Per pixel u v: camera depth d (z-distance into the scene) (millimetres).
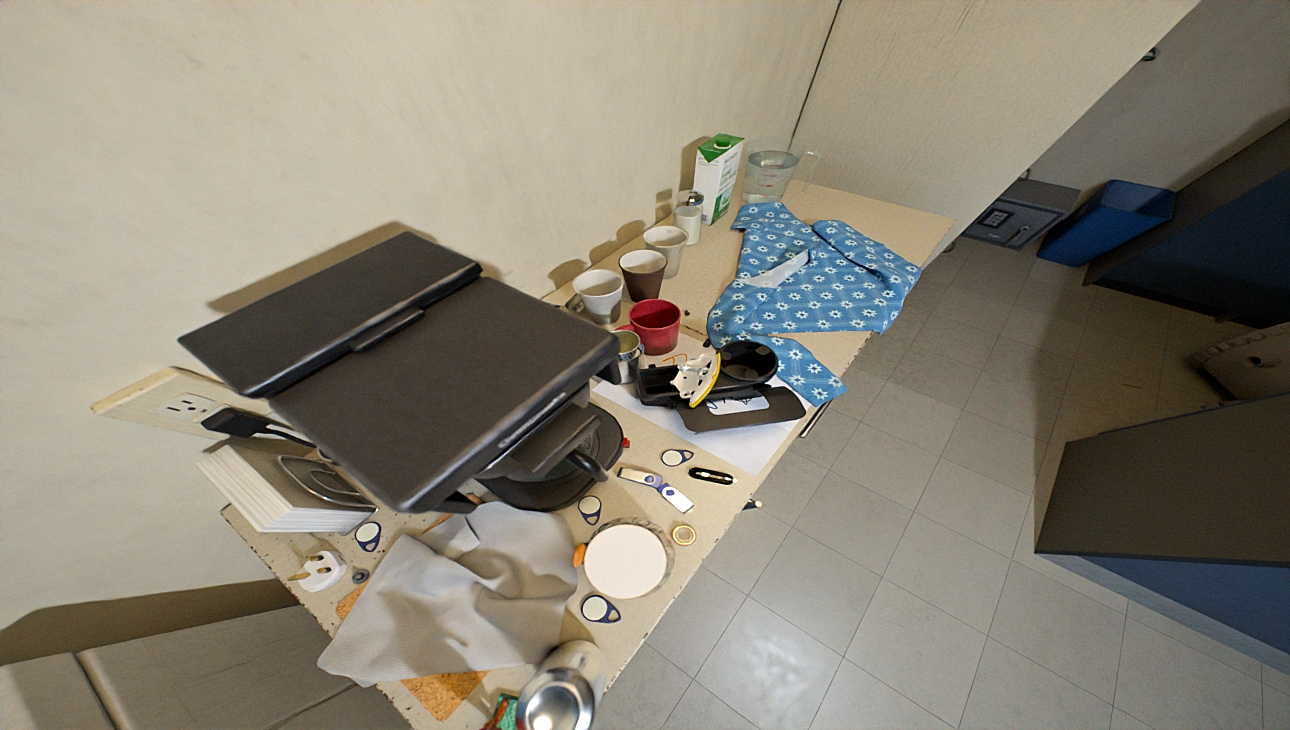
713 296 725
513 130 476
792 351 624
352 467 219
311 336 261
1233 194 1432
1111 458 1204
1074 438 1425
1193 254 1588
